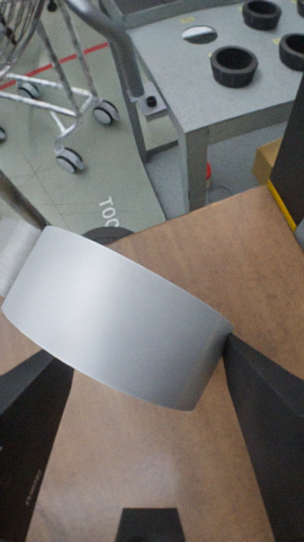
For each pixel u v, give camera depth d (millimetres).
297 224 238
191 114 362
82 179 1352
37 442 83
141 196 1295
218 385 211
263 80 373
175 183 1141
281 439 75
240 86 370
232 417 203
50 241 109
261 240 241
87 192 1327
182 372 102
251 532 174
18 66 1696
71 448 205
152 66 398
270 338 217
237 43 402
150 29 430
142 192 1300
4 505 62
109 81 1544
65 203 1322
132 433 205
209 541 175
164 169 1165
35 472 80
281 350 214
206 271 237
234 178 1126
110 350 92
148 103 378
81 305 94
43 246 111
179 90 377
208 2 429
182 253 244
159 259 244
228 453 195
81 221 1286
